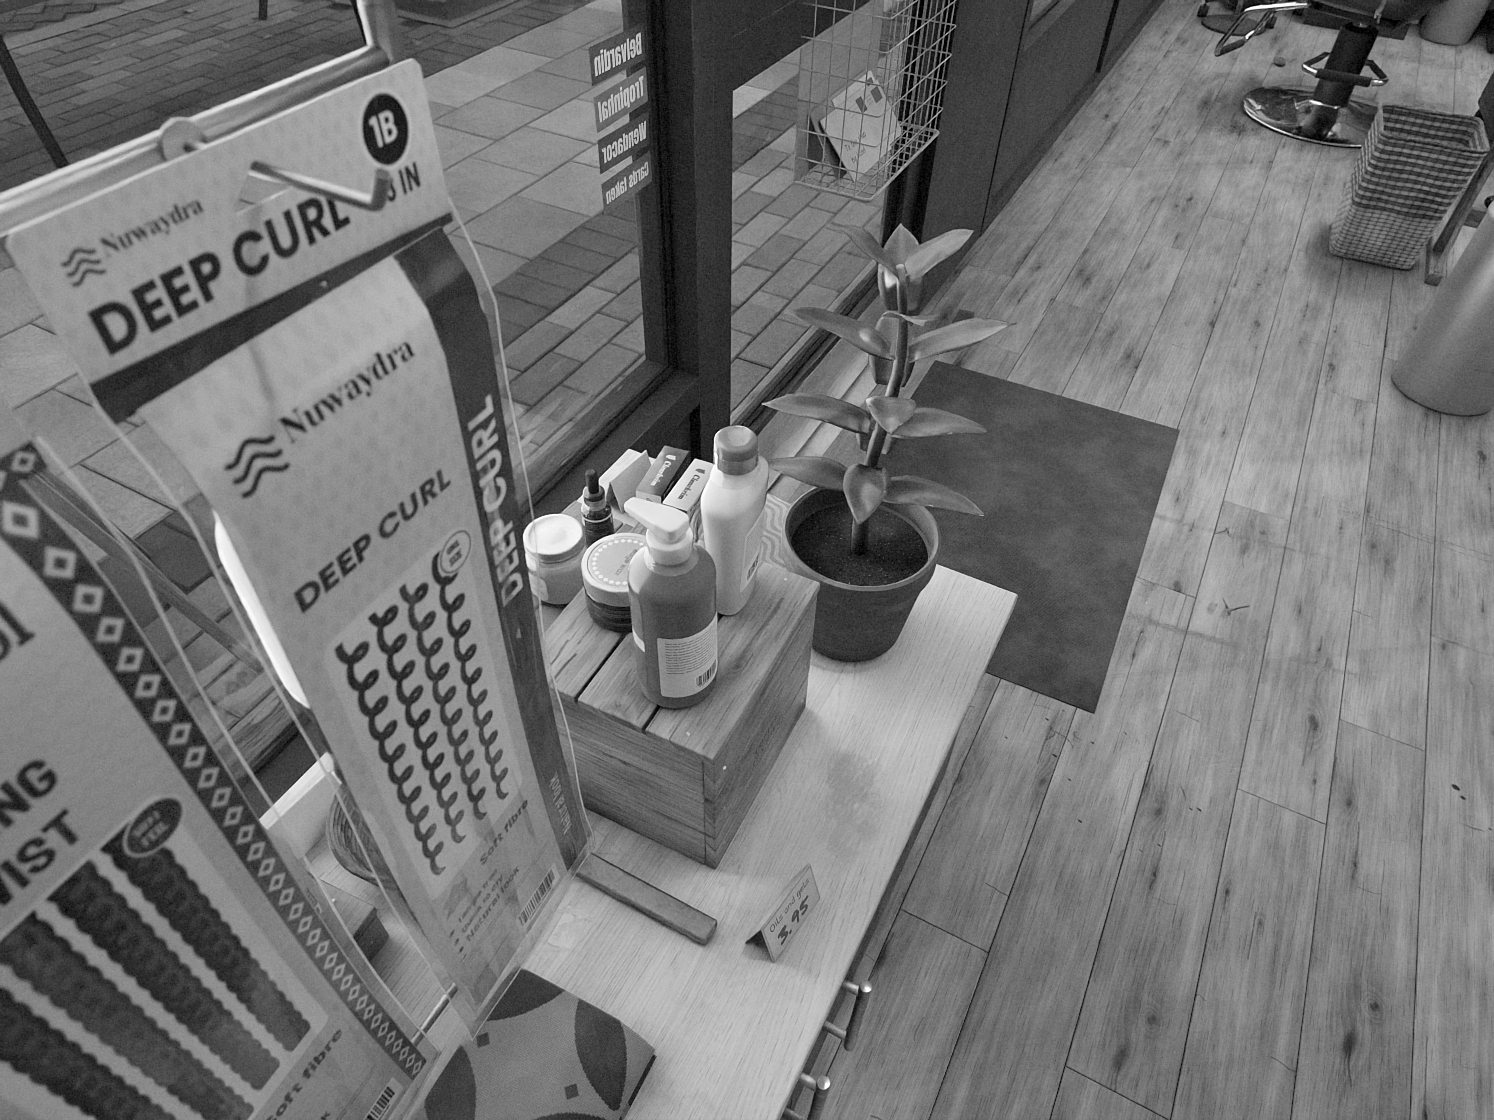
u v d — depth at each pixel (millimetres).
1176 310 2602
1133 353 2451
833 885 908
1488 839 1513
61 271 279
